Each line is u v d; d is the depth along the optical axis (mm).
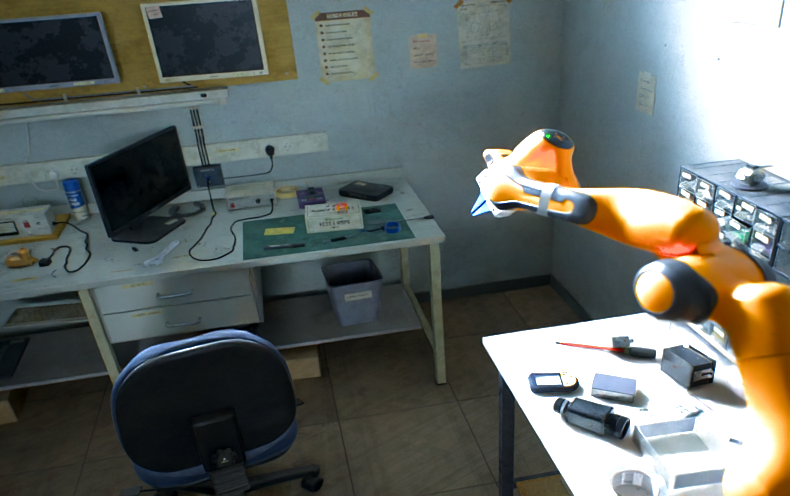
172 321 2383
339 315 2833
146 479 1814
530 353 1749
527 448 2395
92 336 2925
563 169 1298
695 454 1389
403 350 3000
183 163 2679
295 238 2437
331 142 2882
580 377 1645
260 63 2490
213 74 2494
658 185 2310
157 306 2343
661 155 2259
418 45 2744
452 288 3356
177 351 1522
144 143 2447
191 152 2763
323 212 2478
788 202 1378
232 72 2497
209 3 2370
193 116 2724
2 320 3014
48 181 2748
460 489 2240
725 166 1595
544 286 3445
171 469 1711
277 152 2815
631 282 2619
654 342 1759
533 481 2025
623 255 2644
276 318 2966
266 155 2813
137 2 2468
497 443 2427
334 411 2647
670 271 968
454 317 3227
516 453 2376
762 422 895
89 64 2414
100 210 2274
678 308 959
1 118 2531
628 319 1867
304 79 2731
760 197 1413
